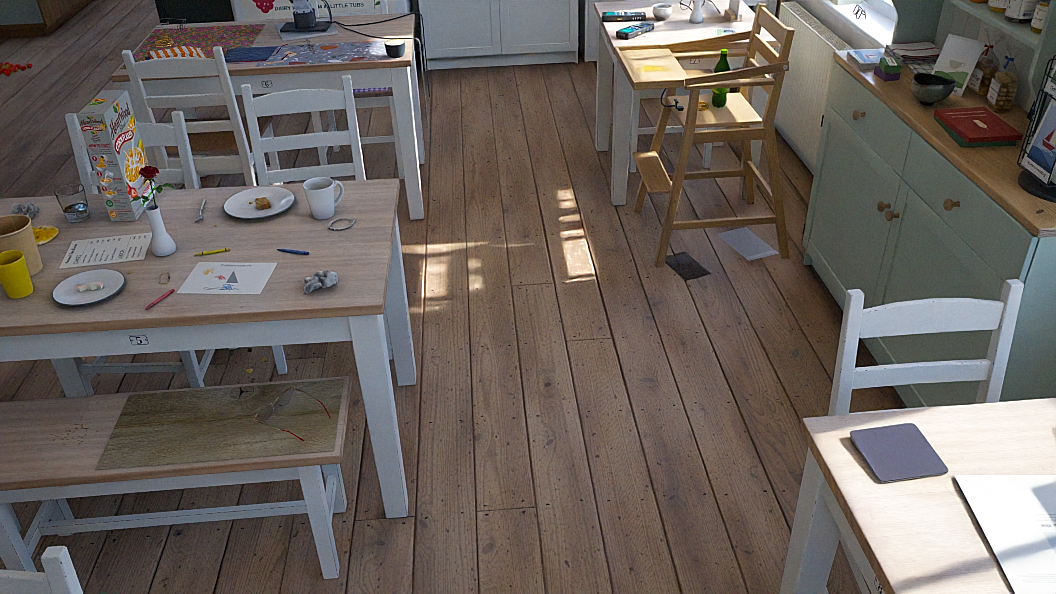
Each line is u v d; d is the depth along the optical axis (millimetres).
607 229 3932
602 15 3983
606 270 3644
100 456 2135
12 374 3168
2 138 4997
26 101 5484
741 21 3934
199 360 3206
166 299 2162
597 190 4255
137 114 3673
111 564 2439
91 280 2232
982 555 1449
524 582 2347
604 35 4128
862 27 3646
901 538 1482
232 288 2195
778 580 2330
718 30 3833
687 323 3314
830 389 2972
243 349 3256
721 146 4638
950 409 1748
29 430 2221
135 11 7139
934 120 2619
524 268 3676
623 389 3002
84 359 3235
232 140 3727
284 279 2225
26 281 2179
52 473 2091
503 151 4668
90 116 2337
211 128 3543
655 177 3632
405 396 3003
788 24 4271
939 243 2536
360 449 2794
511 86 5479
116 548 2486
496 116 5078
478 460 2736
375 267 2261
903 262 2759
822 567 1862
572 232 3919
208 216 2521
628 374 3069
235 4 5224
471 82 5555
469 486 2644
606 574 2362
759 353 3148
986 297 2318
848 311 1843
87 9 7226
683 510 2541
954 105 2711
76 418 2254
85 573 2415
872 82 2895
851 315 1844
